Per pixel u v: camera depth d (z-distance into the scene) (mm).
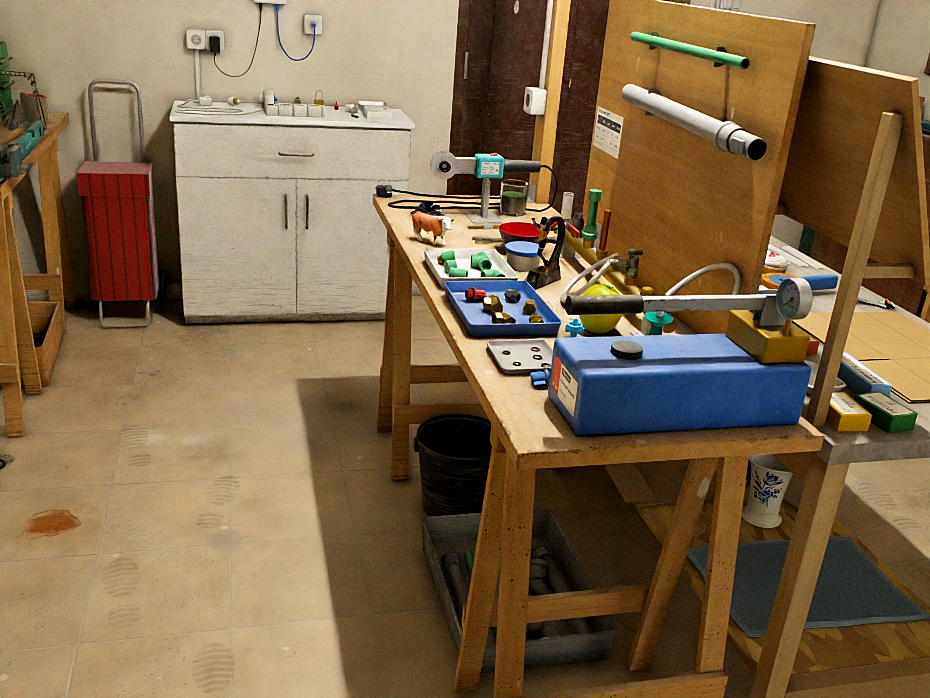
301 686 1968
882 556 2580
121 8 3477
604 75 2290
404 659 2066
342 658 2055
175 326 3713
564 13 2560
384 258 3762
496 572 1798
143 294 3648
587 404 1399
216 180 3475
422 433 2602
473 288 1930
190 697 1917
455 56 3843
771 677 1710
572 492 2771
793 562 1626
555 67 2617
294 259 3674
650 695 1717
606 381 1390
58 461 2719
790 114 1539
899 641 1900
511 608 1614
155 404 3090
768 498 2231
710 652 1748
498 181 4116
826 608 1976
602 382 1389
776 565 2108
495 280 2016
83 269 3842
